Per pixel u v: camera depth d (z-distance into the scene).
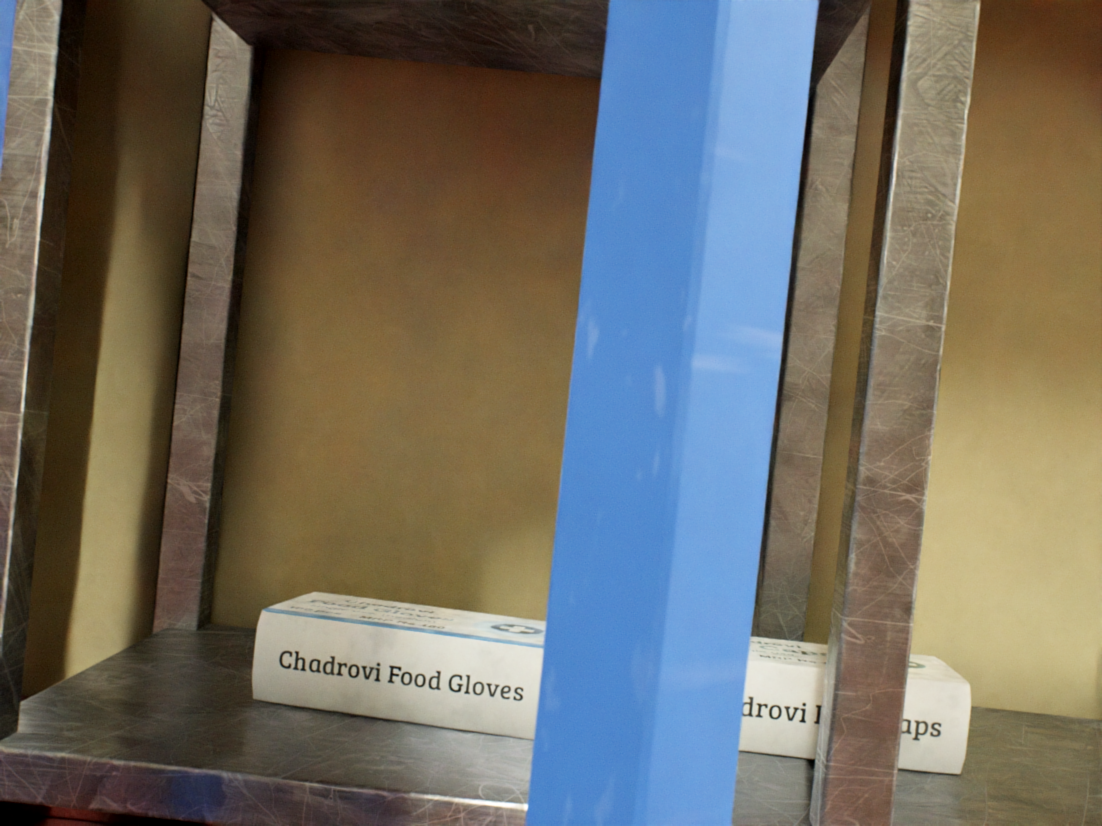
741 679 0.298
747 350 0.289
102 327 1.207
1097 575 1.182
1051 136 1.177
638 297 0.285
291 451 1.203
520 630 0.960
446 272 1.196
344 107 1.196
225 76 1.148
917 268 0.752
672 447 0.277
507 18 0.980
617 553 0.285
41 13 0.766
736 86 0.279
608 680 0.285
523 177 1.192
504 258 1.194
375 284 1.198
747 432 0.291
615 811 0.282
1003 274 1.180
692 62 0.279
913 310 0.753
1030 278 1.179
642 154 0.286
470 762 0.841
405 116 1.195
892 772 0.758
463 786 0.790
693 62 0.279
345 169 1.197
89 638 1.212
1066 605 1.183
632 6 0.290
